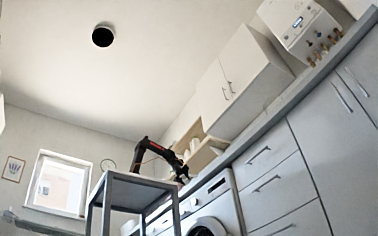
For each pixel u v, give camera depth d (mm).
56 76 2775
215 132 2103
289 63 1825
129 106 3314
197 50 2758
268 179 972
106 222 908
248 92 1783
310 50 1505
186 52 2764
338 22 1440
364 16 670
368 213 544
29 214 2267
